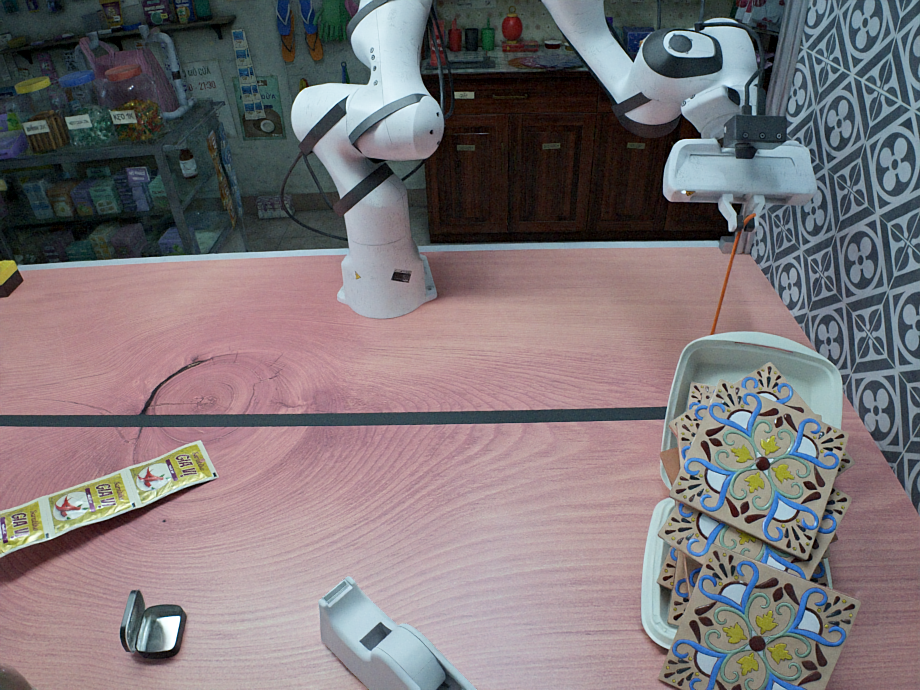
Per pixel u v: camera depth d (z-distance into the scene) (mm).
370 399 939
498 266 1226
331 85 926
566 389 939
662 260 1224
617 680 596
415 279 1098
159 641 641
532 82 2546
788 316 1064
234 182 2312
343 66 2923
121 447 875
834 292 925
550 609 663
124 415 929
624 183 2827
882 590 647
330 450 860
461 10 2795
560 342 1030
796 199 771
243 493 804
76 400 960
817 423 628
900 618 618
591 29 905
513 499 783
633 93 856
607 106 2600
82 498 766
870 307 830
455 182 2849
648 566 679
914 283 731
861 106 817
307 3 2733
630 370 968
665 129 897
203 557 728
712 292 1130
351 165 963
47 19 2799
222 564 720
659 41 783
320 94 916
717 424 648
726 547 596
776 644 548
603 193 2868
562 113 2628
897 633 605
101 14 2793
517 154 2753
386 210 990
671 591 668
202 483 819
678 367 785
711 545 585
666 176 796
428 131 883
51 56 2920
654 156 2738
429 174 2824
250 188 3411
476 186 2859
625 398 919
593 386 942
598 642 630
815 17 912
